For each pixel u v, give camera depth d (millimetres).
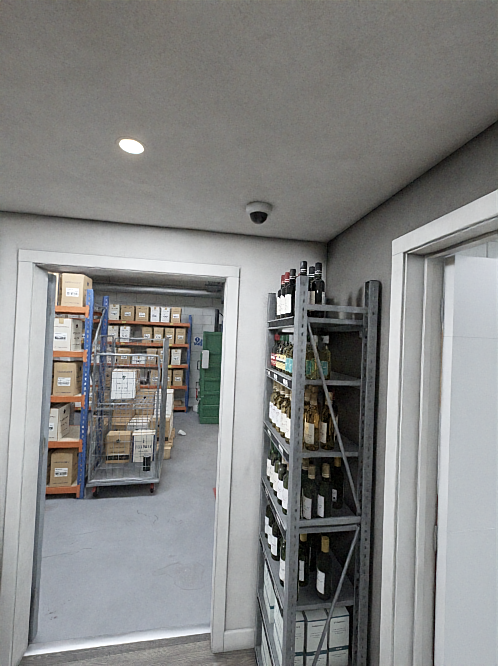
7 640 1582
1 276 1600
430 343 1156
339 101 775
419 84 716
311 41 623
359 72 690
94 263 1661
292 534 1225
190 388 7639
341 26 592
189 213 1528
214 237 1783
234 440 1795
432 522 1165
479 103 766
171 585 2204
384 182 1157
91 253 1672
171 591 2153
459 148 938
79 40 643
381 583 1226
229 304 1781
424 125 849
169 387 6936
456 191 941
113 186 1278
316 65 677
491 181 829
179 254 1750
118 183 1250
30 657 1697
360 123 850
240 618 1794
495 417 1164
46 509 3068
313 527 1297
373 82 715
